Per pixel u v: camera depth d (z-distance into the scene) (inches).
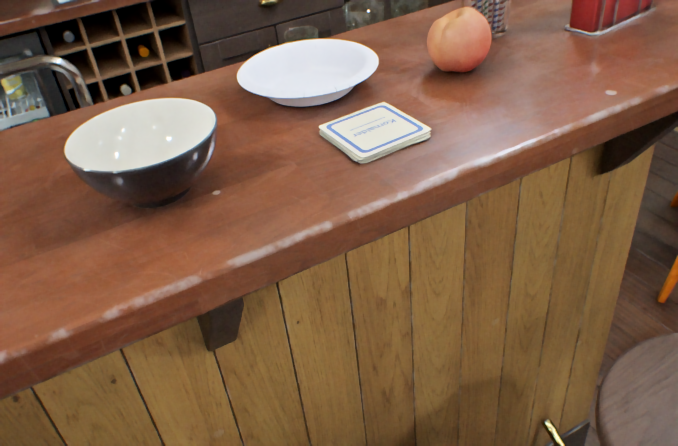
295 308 31.38
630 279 79.18
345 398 37.31
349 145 26.00
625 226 43.31
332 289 32.01
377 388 38.43
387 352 37.06
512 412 49.18
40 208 24.98
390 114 27.91
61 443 28.34
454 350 40.55
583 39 33.47
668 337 33.42
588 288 45.18
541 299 42.70
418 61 33.27
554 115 26.99
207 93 32.60
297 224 22.36
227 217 23.15
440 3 103.70
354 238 23.14
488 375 44.37
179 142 26.19
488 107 28.20
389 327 35.94
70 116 31.95
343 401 37.37
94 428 28.85
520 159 25.54
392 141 25.91
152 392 29.50
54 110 77.51
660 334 71.52
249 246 21.59
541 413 51.91
